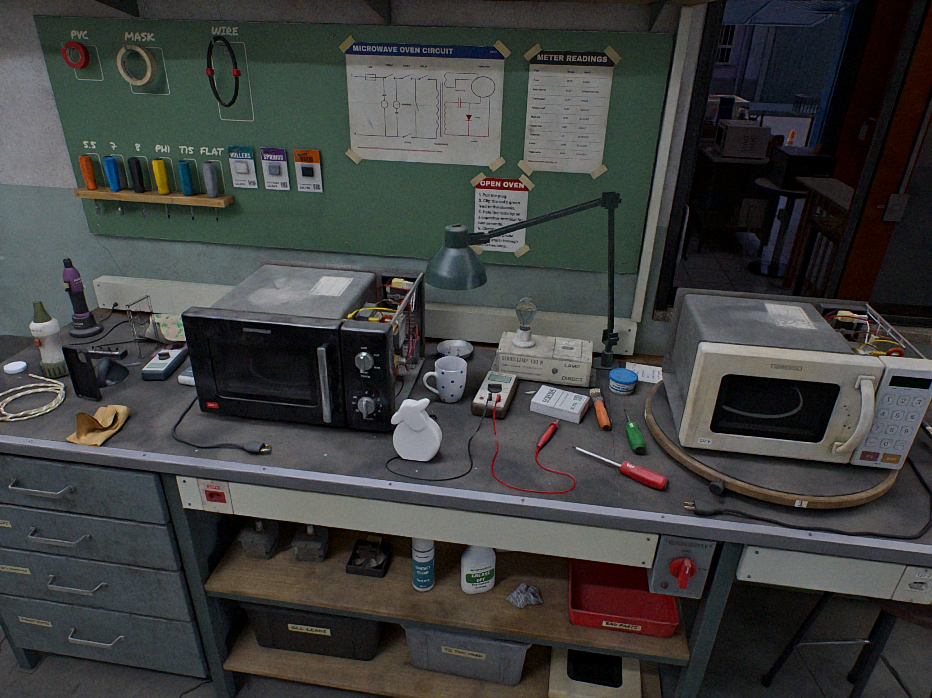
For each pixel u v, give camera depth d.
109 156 1.826
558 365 1.690
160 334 1.839
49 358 1.664
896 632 2.096
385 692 1.692
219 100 1.691
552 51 1.559
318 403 1.461
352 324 1.375
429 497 1.314
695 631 1.435
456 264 1.459
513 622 1.525
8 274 2.132
